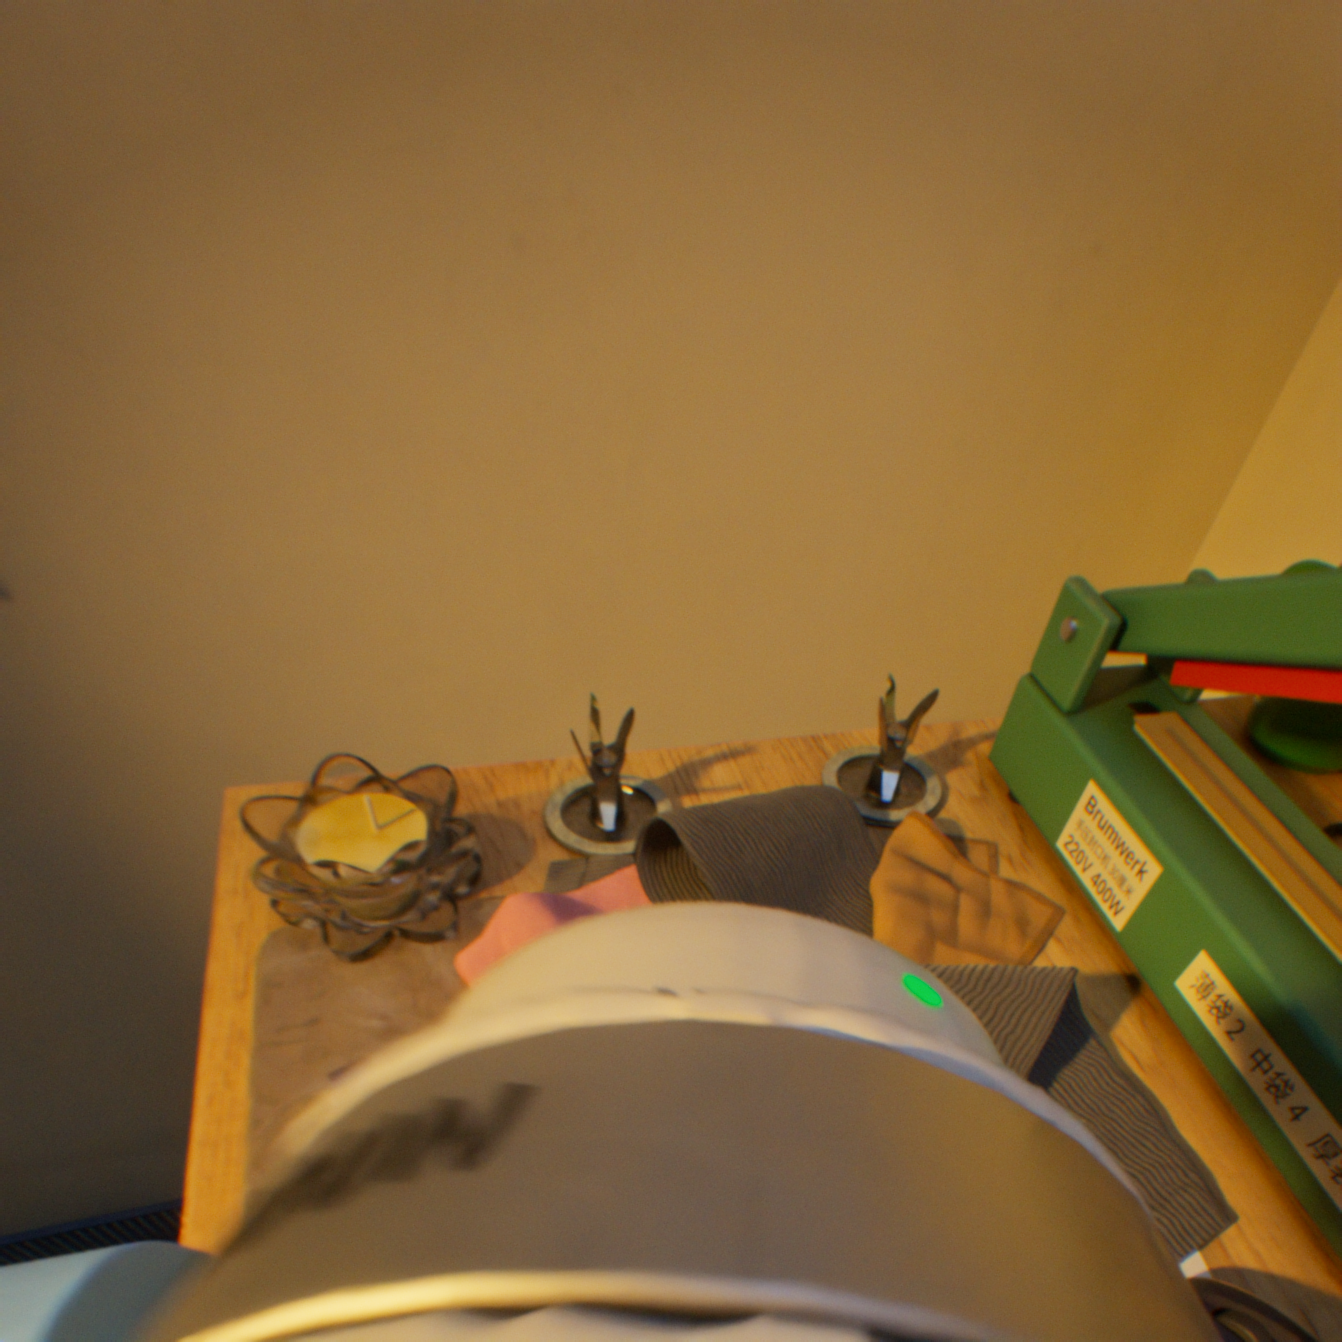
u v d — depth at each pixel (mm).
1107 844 373
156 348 399
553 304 418
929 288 447
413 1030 339
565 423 460
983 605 608
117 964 701
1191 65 399
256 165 359
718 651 591
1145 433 534
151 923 674
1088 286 462
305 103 348
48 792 566
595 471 482
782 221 412
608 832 413
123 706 531
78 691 517
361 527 479
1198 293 477
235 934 363
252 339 404
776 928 83
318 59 339
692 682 606
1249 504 566
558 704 597
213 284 385
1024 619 625
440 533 490
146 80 334
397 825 356
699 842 344
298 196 369
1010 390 496
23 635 485
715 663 598
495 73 353
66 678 509
